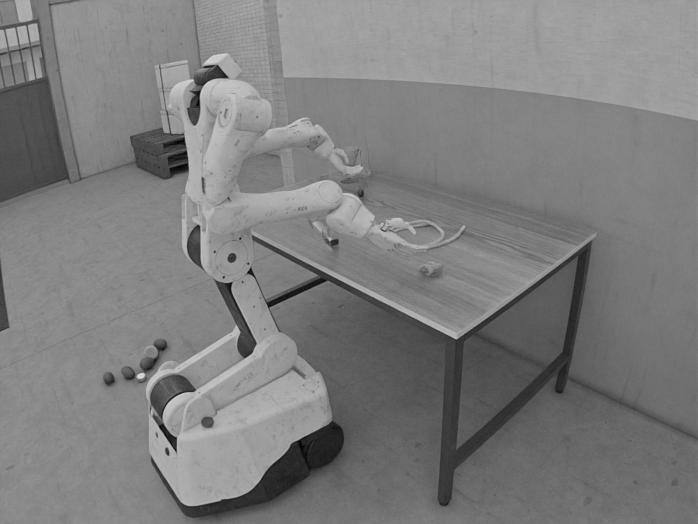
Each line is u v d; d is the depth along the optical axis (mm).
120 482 1636
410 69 2109
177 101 1329
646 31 1275
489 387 2034
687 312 1494
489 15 1701
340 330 2514
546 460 1633
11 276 3413
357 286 1421
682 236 1432
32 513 1455
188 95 1296
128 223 4251
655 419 1712
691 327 1495
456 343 1195
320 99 2674
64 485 1596
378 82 2290
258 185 4921
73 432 1874
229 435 1415
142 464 1728
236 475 1449
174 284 3097
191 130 1287
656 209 1481
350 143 2614
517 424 1819
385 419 1919
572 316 1776
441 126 2100
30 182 5674
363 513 1514
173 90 1358
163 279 3173
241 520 1501
